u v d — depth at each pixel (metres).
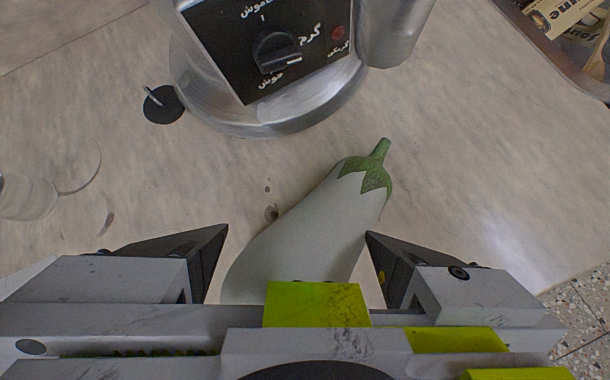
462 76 0.233
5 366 0.077
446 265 0.109
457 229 0.200
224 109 0.210
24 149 0.272
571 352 0.852
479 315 0.086
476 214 0.201
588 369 0.835
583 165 0.201
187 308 0.071
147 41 0.291
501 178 0.206
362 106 0.238
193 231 0.131
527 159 0.208
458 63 0.237
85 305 0.068
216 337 0.065
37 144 0.272
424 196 0.210
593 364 0.837
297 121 0.207
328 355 0.054
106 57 0.292
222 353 0.051
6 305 0.066
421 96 0.233
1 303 0.066
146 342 0.063
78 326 0.063
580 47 0.364
